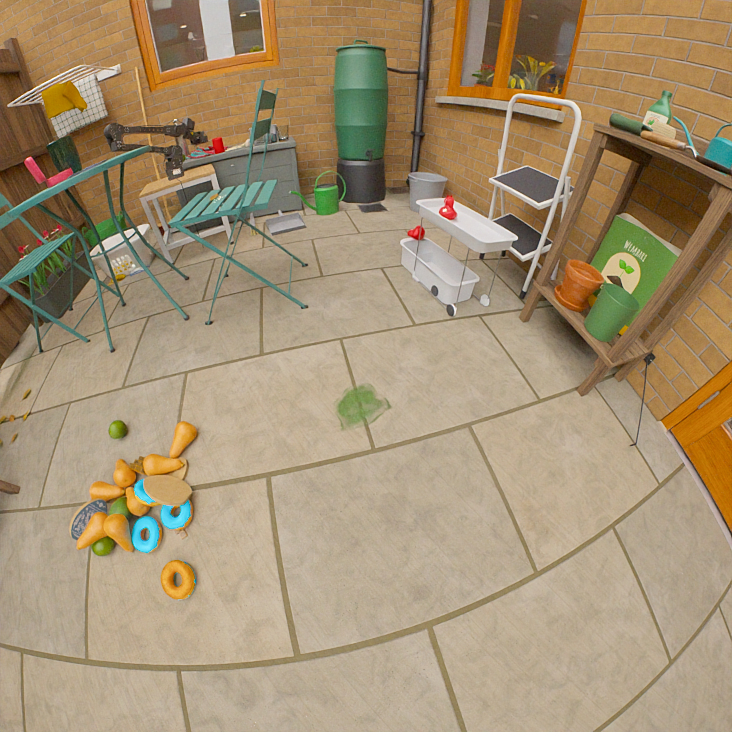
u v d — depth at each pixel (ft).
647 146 1.330
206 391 2.918
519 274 4.553
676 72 1.093
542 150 3.282
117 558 1.763
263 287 4.149
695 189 1.543
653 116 1.440
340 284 4.153
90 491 1.907
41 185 3.518
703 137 1.222
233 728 1.105
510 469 2.396
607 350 2.499
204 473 2.343
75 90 2.582
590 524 2.015
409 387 2.973
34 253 2.747
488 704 1.243
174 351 3.306
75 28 1.906
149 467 2.098
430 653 1.516
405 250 4.256
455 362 3.198
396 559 1.960
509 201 4.419
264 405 2.818
